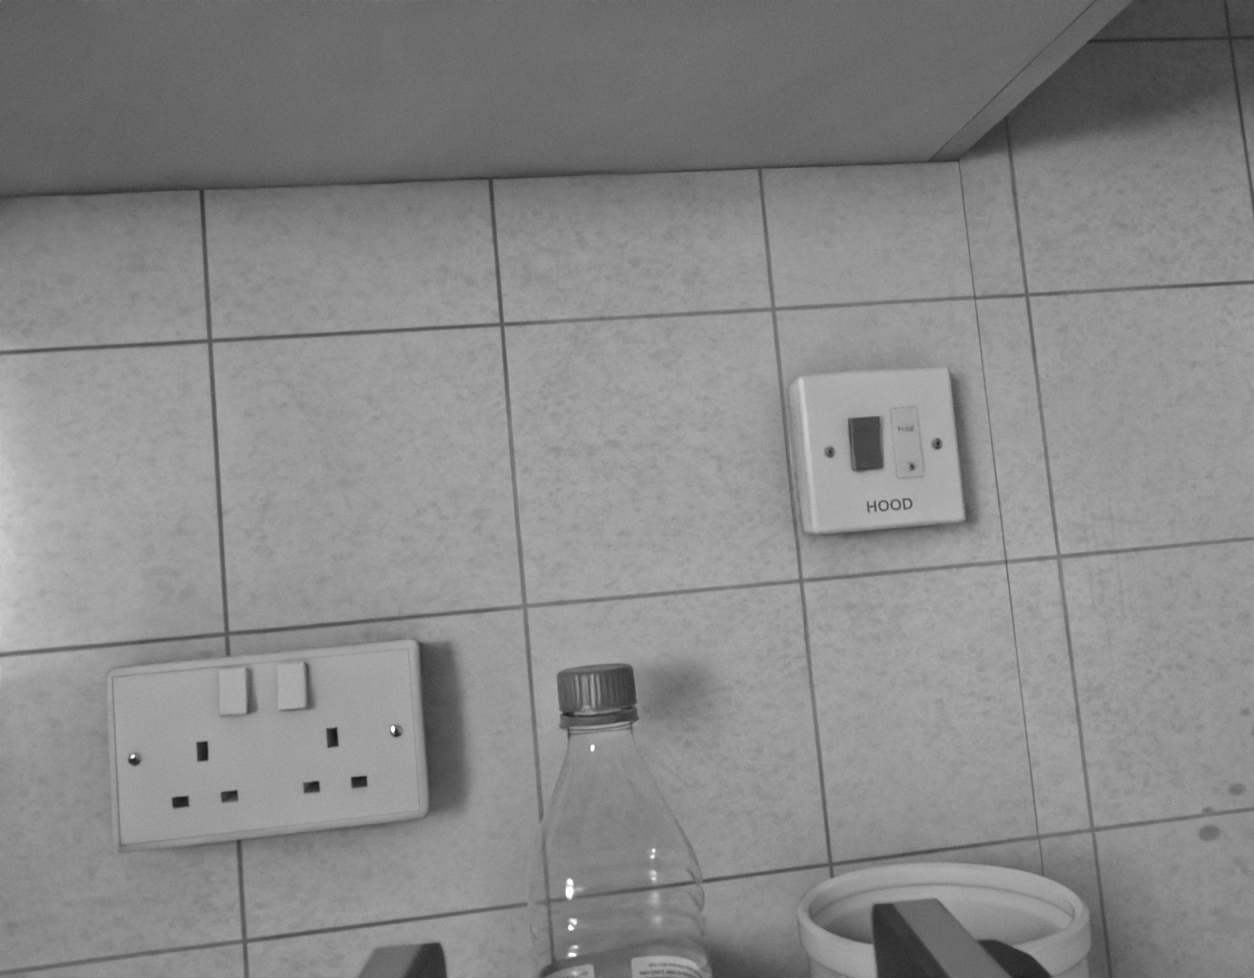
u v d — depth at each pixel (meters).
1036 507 0.594
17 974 0.505
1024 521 0.592
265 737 0.497
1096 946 0.574
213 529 0.535
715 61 0.462
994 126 0.612
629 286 0.575
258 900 0.522
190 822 0.489
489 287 0.565
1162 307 0.615
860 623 0.574
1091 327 0.608
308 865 0.526
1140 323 0.613
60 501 0.527
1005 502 0.592
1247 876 0.589
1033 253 0.608
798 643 0.569
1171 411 0.610
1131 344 0.611
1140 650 0.594
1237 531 0.608
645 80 0.474
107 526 0.529
